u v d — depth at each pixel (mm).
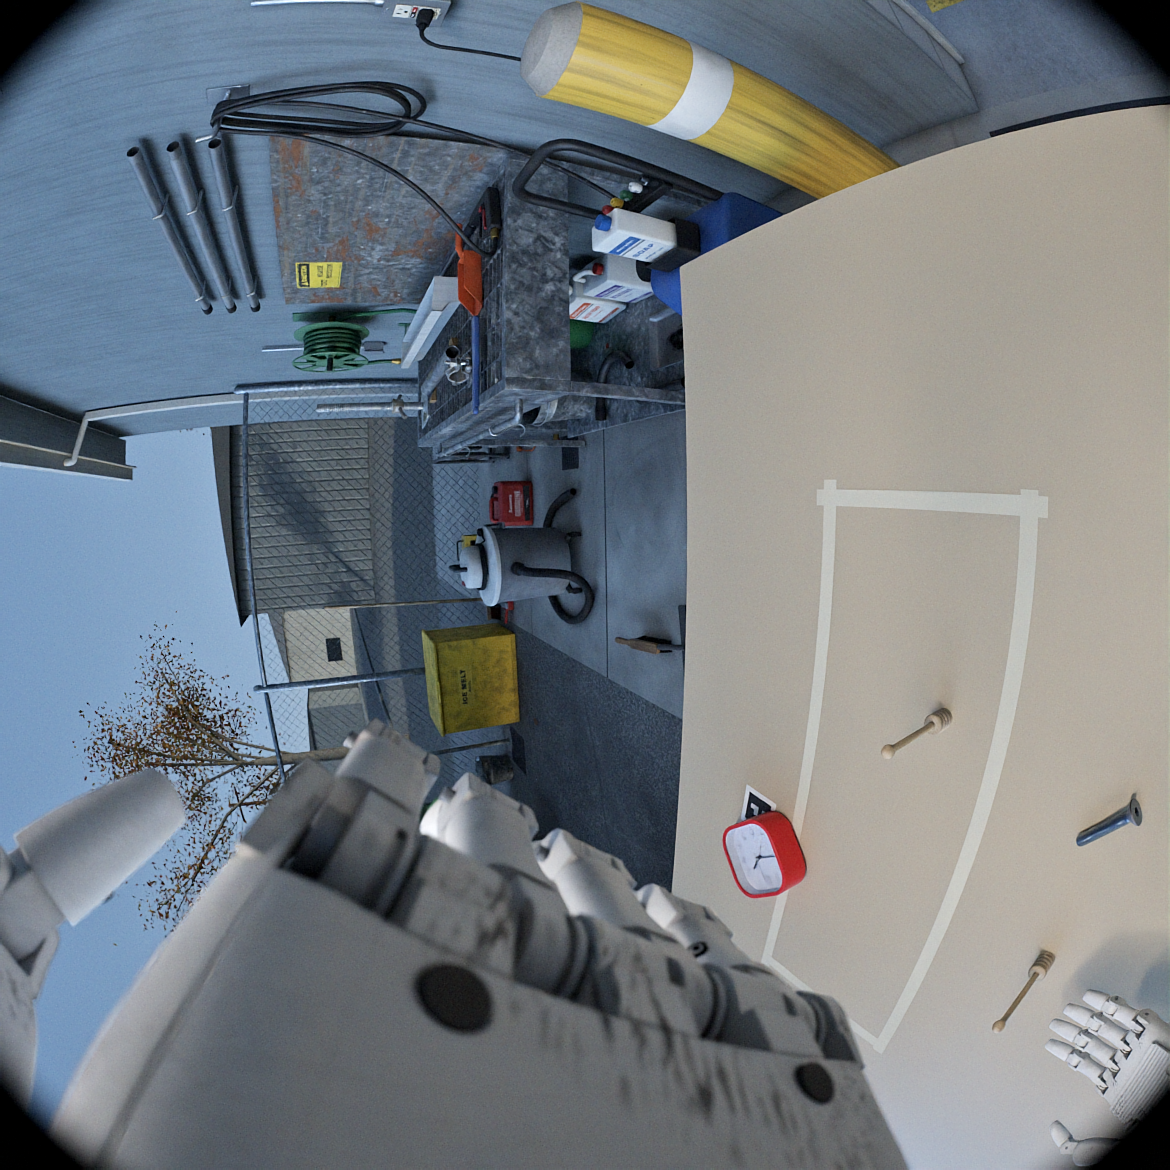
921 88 676
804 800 605
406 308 2228
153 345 2045
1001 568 377
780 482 615
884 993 460
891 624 490
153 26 340
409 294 2070
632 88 432
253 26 473
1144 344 221
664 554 2108
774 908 649
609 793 2703
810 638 593
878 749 507
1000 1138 234
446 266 1638
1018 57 498
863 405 493
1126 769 259
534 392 1248
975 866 386
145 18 308
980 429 379
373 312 2203
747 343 631
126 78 436
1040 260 284
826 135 517
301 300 1930
